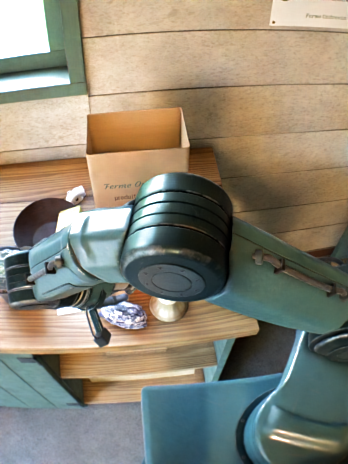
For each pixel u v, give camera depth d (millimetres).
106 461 1316
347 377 420
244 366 1644
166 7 912
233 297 359
